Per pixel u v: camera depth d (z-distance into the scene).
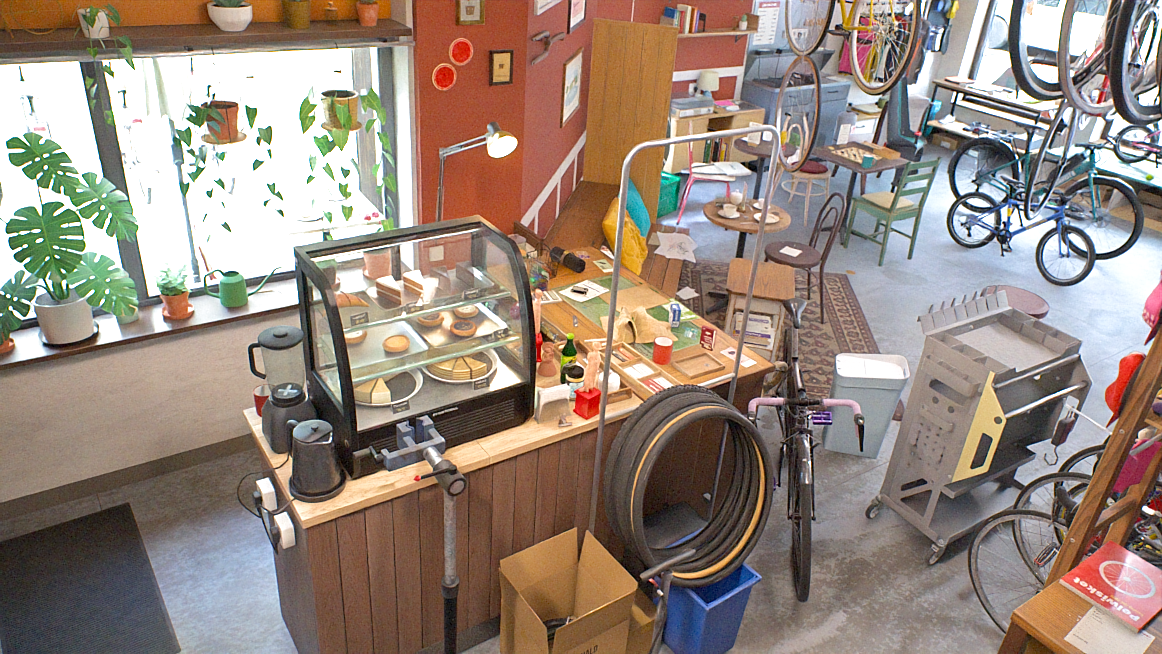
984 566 4.016
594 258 4.498
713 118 8.674
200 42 3.376
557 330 3.810
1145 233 8.209
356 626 2.972
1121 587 2.386
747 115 8.485
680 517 3.578
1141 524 3.069
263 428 2.949
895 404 4.509
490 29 4.073
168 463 4.157
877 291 6.619
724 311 6.122
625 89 5.970
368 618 2.989
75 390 3.756
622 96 5.997
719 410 3.212
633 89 5.960
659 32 5.753
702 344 3.719
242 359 4.141
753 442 3.378
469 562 3.162
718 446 3.731
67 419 3.791
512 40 4.164
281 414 2.852
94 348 3.625
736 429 3.453
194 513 3.948
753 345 5.120
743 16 8.348
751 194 8.396
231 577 3.627
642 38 5.791
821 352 5.696
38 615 3.382
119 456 4.001
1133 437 2.372
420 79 3.982
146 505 3.972
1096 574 2.424
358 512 2.754
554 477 3.227
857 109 9.757
